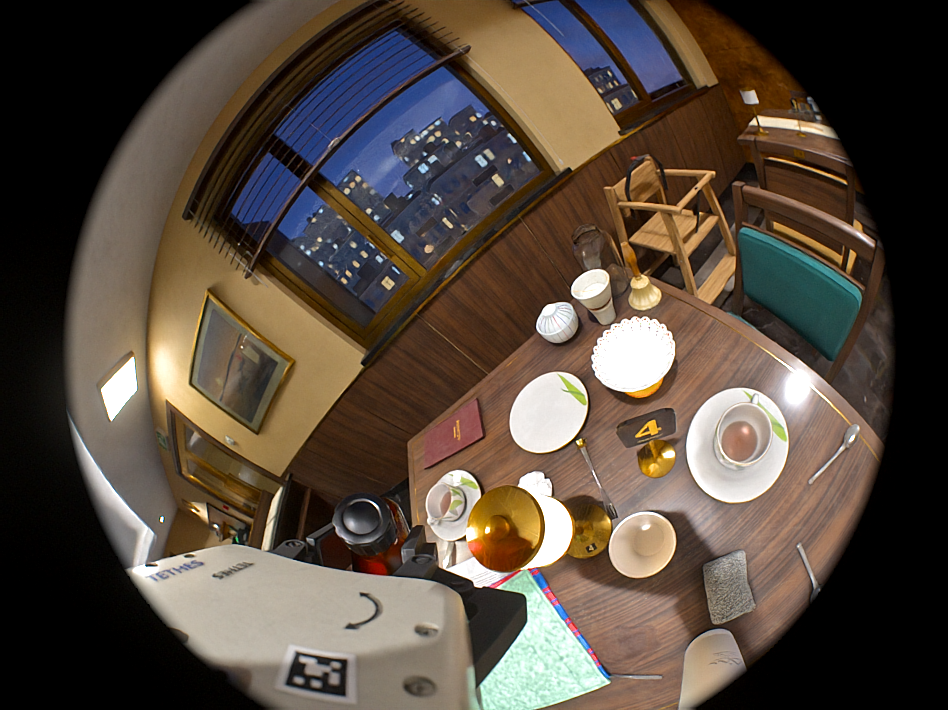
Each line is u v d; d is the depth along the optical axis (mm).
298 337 991
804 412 130
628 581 202
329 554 84
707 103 622
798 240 313
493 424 589
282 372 1039
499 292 1123
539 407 517
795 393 154
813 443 99
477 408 647
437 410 1404
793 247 185
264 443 1249
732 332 289
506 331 1240
